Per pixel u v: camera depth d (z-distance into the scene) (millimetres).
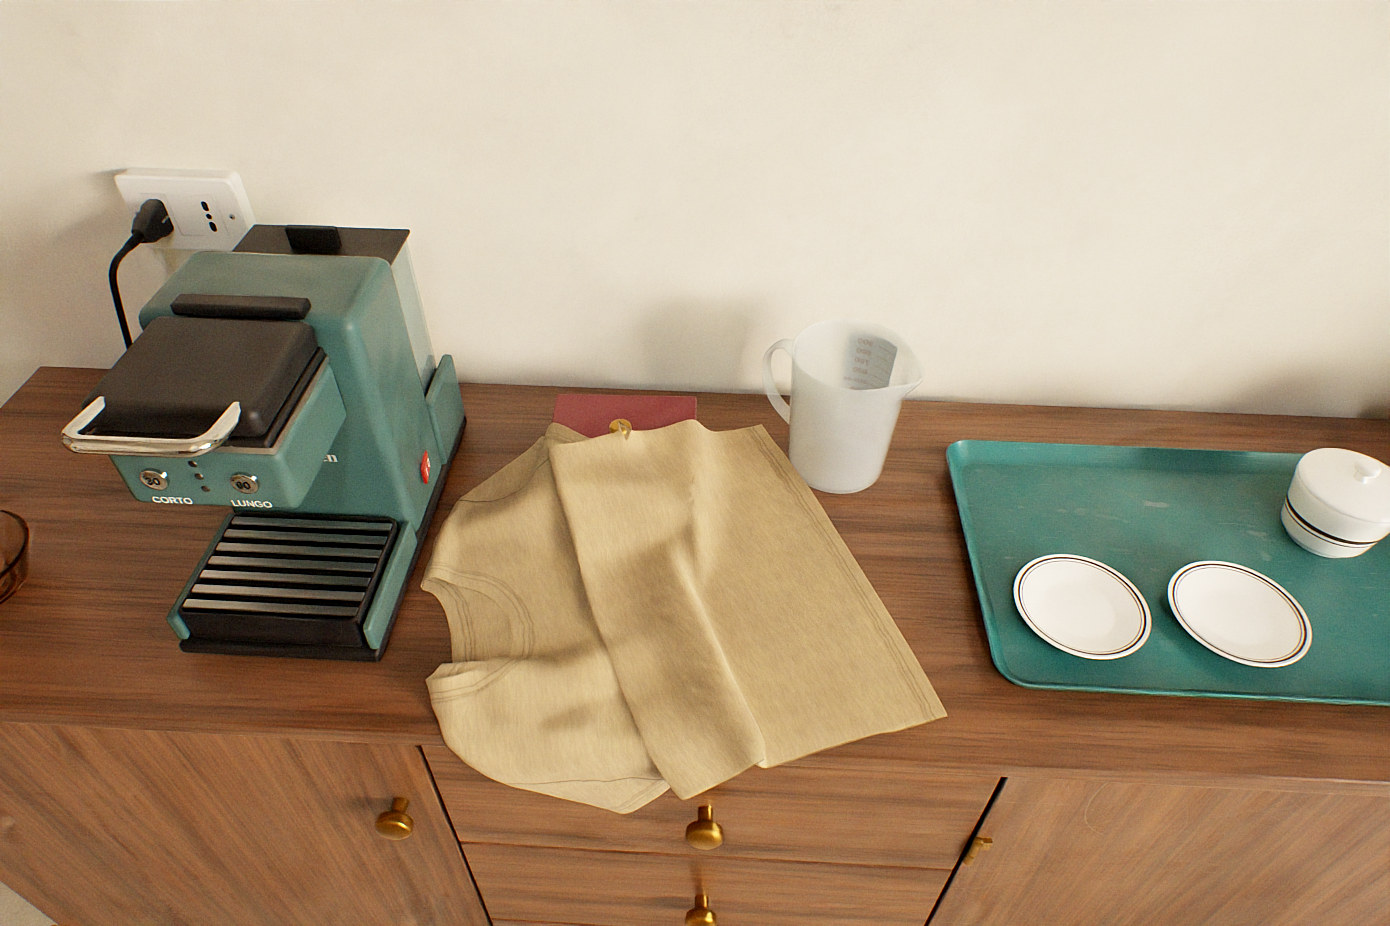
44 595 794
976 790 732
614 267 934
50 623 772
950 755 688
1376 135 797
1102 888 852
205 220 893
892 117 810
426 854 882
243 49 799
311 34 787
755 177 857
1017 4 739
